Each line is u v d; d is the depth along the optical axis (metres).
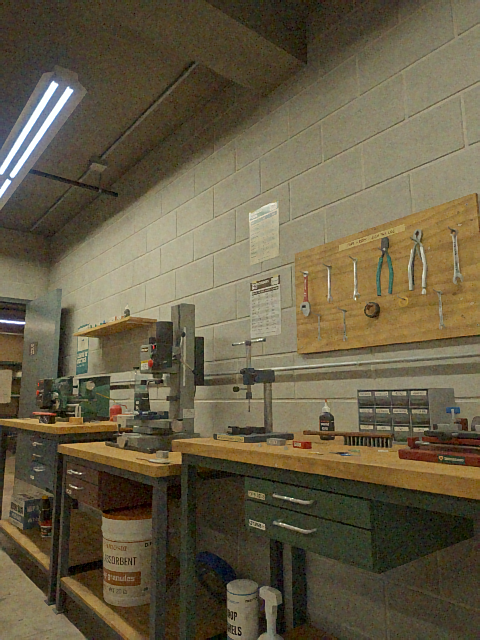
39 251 5.094
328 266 1.900
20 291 4.912
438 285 1.546
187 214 2.903
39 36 2.321
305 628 1.798
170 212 3.086
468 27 1.570
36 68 2.545
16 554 3.176
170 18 1.905
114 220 3.809
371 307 1.745
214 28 1.958
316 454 1.199
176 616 1.905
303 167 2.130
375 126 1.834
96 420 3.117
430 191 1.621
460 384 1.475
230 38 2.013
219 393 2.464
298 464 1.173
